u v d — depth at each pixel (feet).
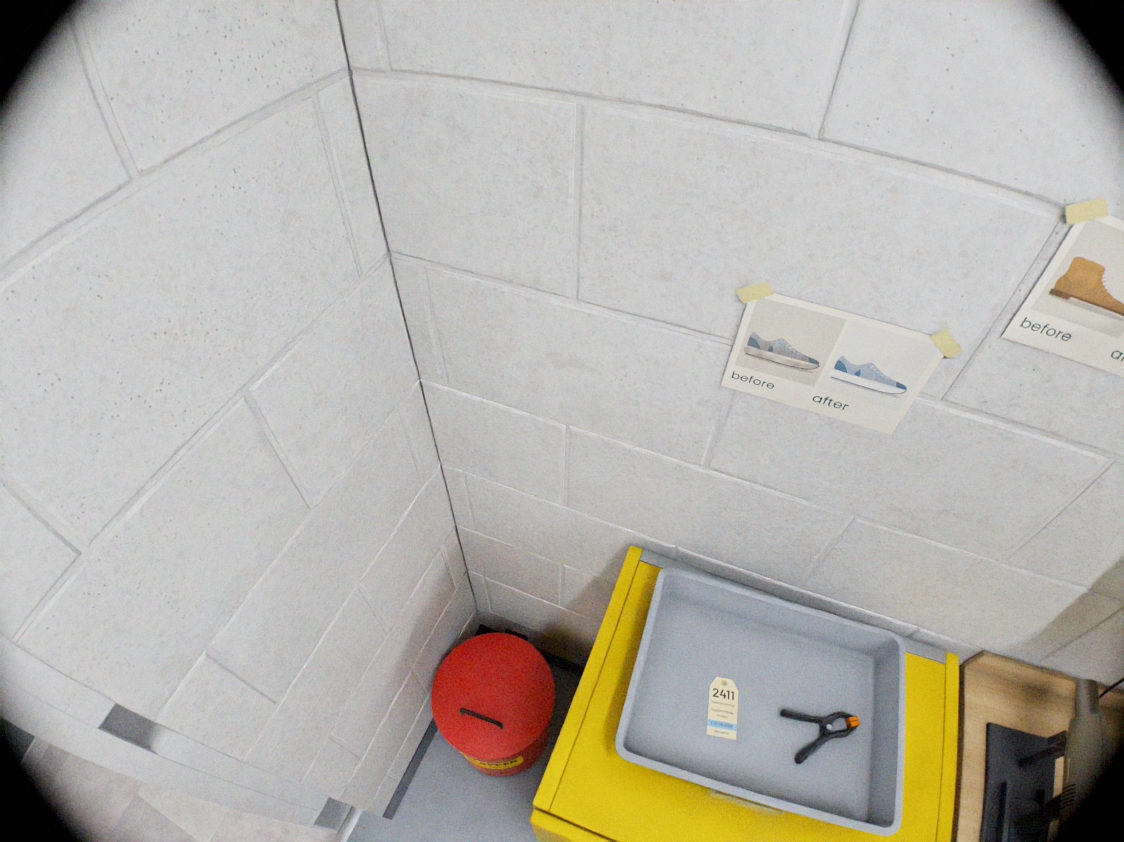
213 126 1.488
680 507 3.022
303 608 2.661
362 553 3.065
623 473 3.000
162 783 2.465
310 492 2.469
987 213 1.466
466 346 2.747
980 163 1.388
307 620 2.721
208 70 1.406
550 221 2.064
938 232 1.563
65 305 1.250
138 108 1.261
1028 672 2.814
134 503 1.622
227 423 1.897
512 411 2.983
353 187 2.139
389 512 3.226
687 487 2.876
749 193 1.714
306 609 2.688
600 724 2.690
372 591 3.306
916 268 1.665
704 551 3.239
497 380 2.844
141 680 1.785
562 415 2.844
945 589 2.669
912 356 1.866
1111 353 1.552
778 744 2.614
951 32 1.206
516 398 2.889
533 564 4.262
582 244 2.081
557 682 5.738
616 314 2.269
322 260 2.107
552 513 3.593
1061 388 1.721
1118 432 1.725
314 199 1.965
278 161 1.754
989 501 2.178
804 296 1.888
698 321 2.129
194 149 1.468
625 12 1.475
